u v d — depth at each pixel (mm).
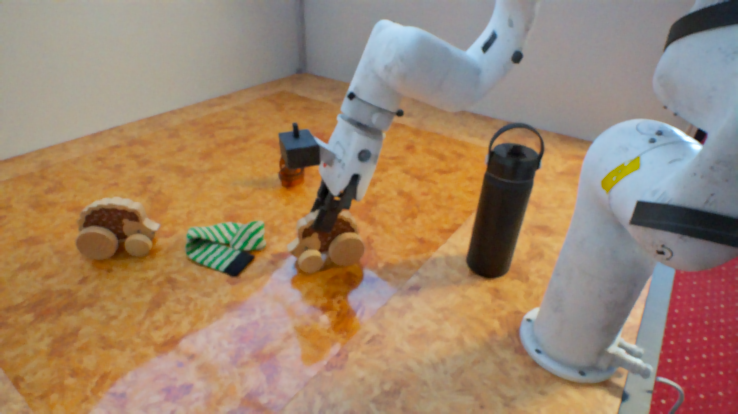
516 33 475
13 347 562
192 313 618
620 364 527
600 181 432
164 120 1246
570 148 1137
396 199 897
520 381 535
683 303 1790
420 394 517
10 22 937
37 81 1014
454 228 812
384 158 1061
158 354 557
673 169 357
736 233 326
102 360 548
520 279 695
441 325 610
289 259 725
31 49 984
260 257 728
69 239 759
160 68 1243
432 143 1144
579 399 516
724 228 326
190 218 822
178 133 1166
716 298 1819
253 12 1432
